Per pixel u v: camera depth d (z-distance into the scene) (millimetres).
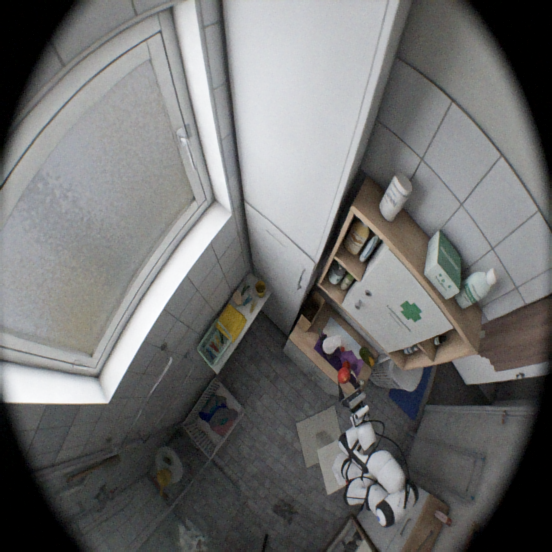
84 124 242
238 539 1228
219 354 1170
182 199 707
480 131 185
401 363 744
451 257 361
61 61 99
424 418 1573
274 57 304
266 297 1300
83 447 433
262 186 674
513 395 1216
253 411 1767
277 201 671
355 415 755
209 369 1646
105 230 437
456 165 272
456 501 614
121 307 606
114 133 329
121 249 530
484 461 581
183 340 971
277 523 1321
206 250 799
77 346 444
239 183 765
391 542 725
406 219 465
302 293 999
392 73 271
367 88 237
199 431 1665
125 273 588
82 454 432
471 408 958
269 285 1349
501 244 242
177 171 612
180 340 941
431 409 1523
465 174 262
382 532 863
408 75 247
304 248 739
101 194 375
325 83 284
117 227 479
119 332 635
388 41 159
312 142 409
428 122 276
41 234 232
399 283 489
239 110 486
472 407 951
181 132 512
